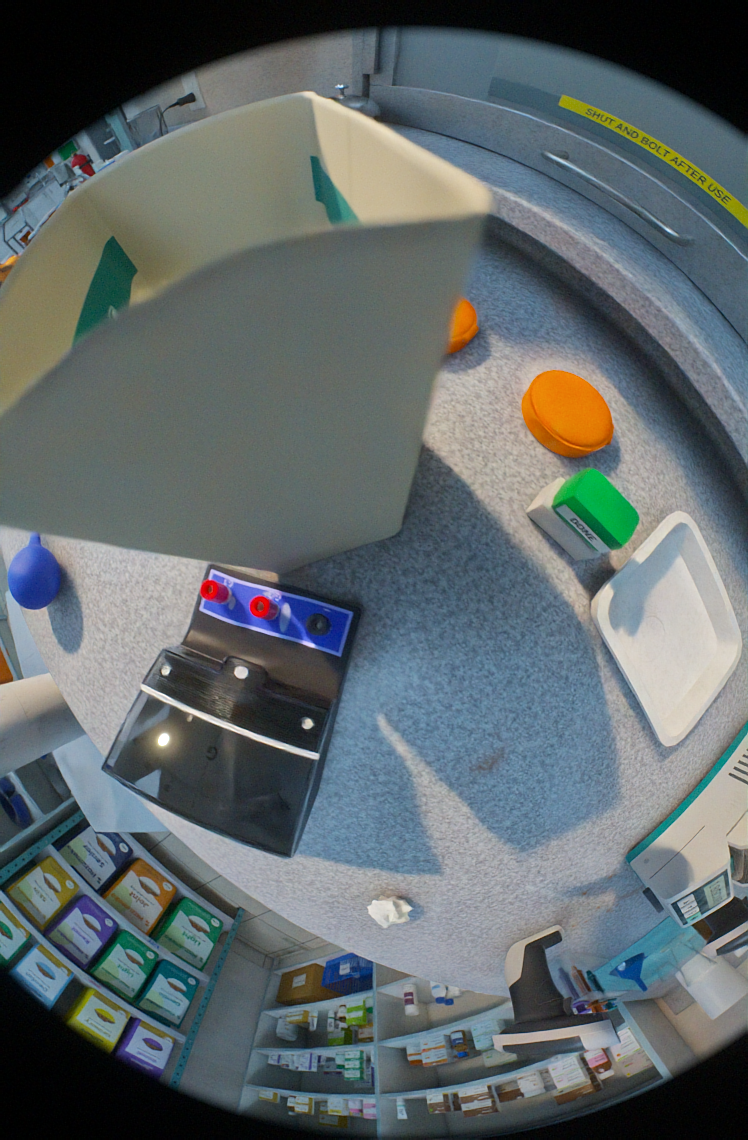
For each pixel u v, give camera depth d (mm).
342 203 53
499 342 216
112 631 192
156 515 58
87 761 331
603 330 225
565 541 201
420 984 656
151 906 682
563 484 176
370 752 204
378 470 84
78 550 189
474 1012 537
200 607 177
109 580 192
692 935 232
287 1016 573
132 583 194
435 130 115
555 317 221
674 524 194
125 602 193
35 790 731
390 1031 447
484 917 208
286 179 59
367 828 203
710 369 131
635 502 221
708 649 223
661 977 234
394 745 206
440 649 209
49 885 360
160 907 713
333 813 202
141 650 194
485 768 210
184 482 52
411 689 207
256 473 62
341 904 199
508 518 213
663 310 126
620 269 124
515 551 213
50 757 861
